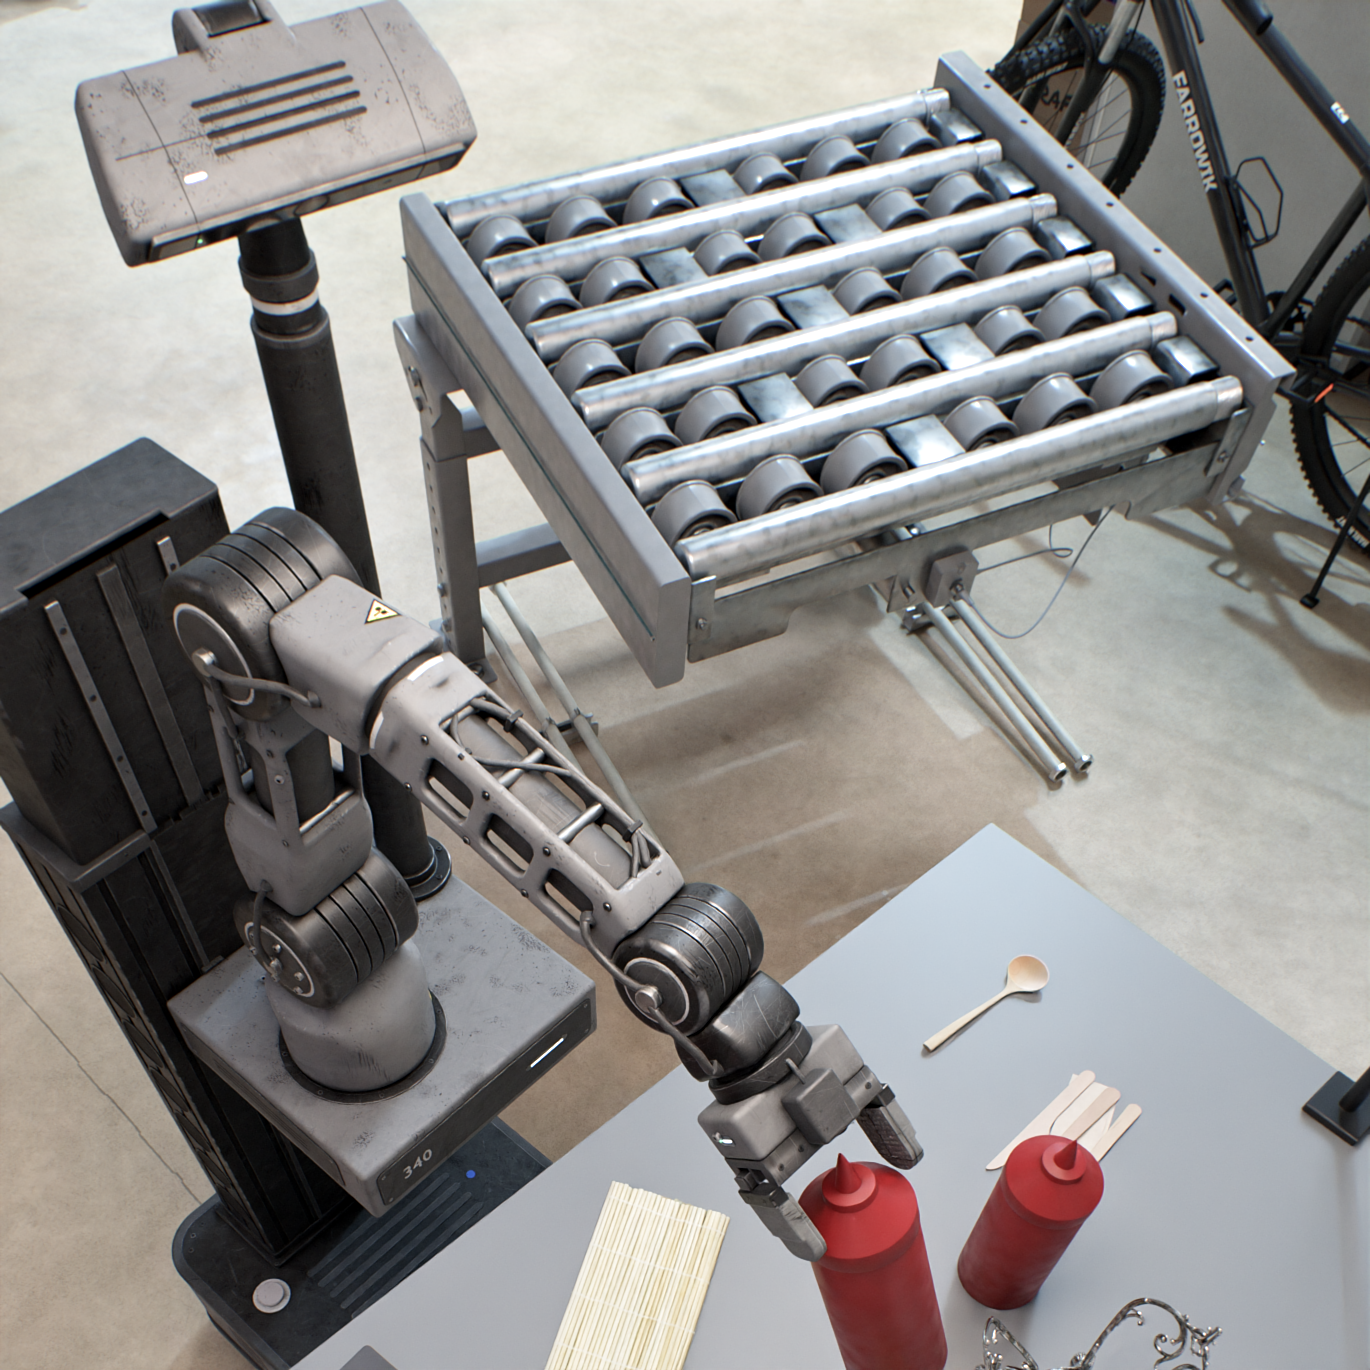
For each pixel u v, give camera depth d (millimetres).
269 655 773
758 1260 1231
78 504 963
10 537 944
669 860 781
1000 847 1479
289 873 973
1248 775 2533
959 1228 1250
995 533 1857
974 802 2489
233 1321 1695
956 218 2005
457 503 2303
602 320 1871
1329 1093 1314
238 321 3212
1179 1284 1225
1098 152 3192
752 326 1889
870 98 3795
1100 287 1972
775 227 1999
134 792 1085
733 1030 773
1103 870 2413
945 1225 1251
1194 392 1848
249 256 827
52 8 3989
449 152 773
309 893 1000
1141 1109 1316
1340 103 2780
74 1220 2042
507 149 3626
